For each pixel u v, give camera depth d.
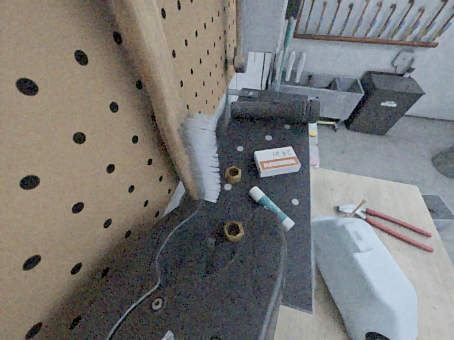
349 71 1.960
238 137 0.313
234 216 0.224
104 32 0.083
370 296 0.299
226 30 0.252
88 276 0.101
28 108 0.062
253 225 0.112
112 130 0.097
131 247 0.134
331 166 1.740
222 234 0.210
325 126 2.108
